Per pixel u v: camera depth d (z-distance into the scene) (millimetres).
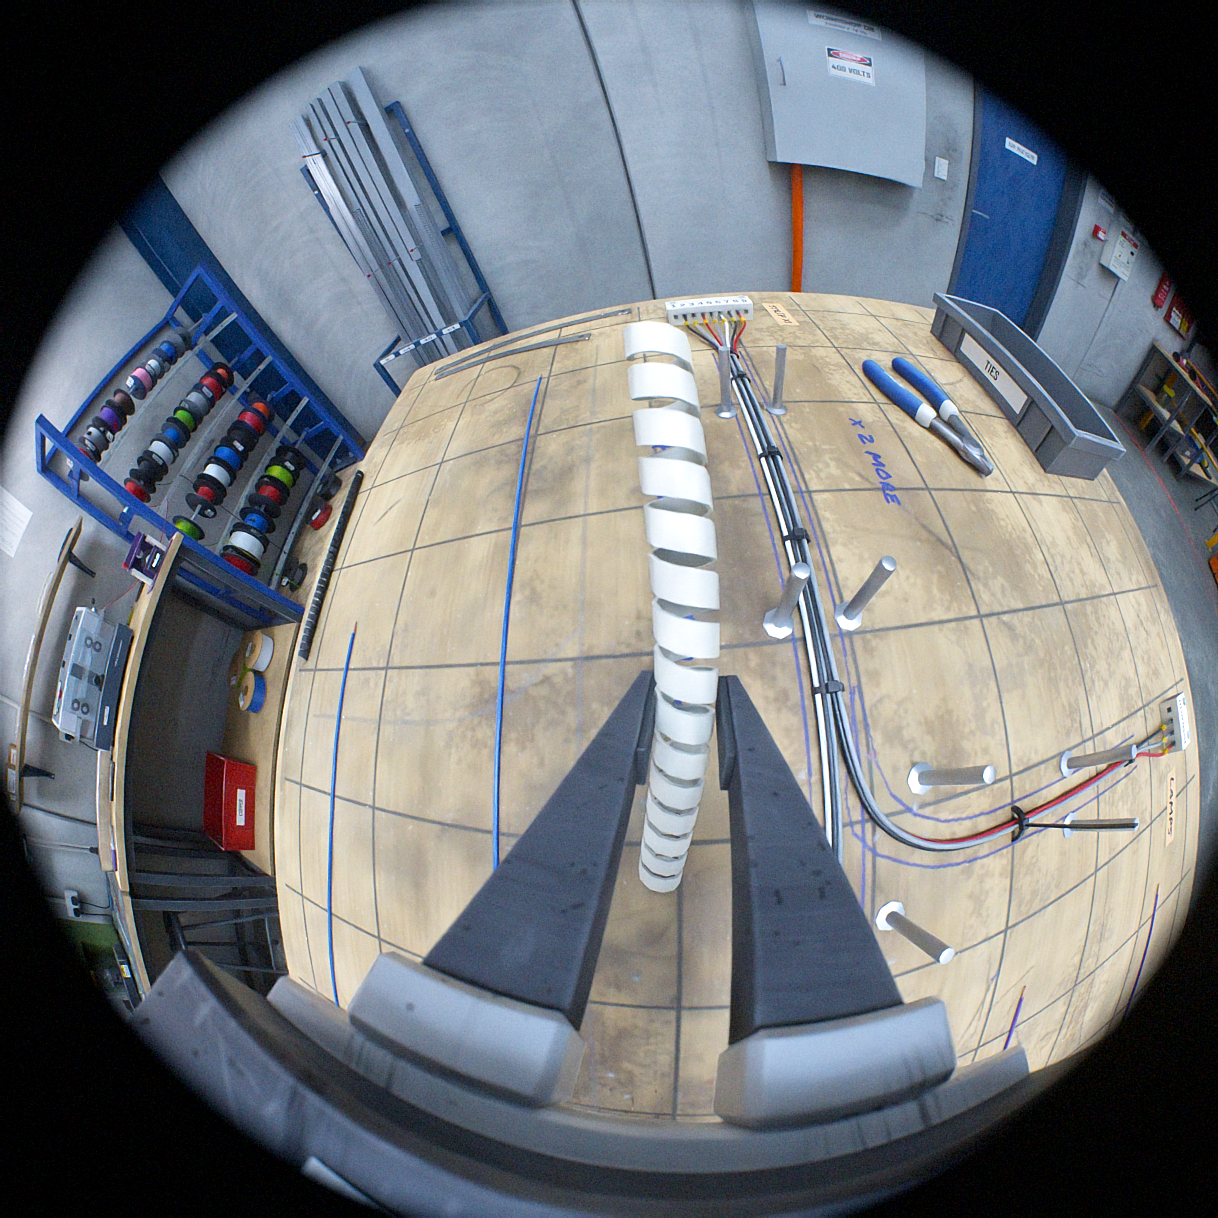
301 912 172
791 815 51
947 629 171
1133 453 829
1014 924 86
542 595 235
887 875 131
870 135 393
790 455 240
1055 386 176
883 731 162
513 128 584
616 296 1444
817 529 214
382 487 332
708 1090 92
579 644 217
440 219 935
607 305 1492
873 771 155
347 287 1109
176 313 562
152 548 609
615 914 154
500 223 1022
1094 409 132
